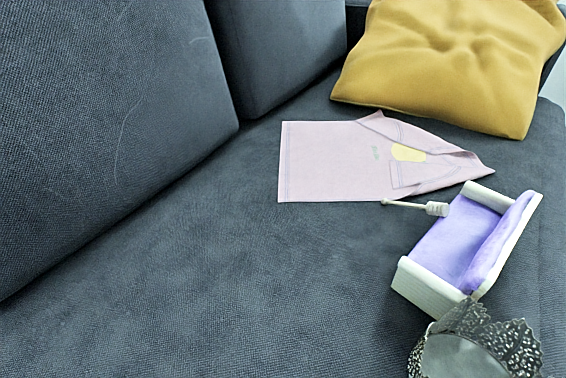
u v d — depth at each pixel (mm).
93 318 384
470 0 698
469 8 688
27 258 386
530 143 626
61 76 365
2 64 322
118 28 414
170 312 385
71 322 381
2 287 374
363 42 781
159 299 401
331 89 886
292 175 579
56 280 429
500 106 626
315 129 711
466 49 649
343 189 541
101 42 397
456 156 601
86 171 409
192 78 522
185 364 336
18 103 337
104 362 342
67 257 460
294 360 333
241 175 594
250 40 628
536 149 609
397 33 730
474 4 691
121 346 355
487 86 628
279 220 494
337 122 732
